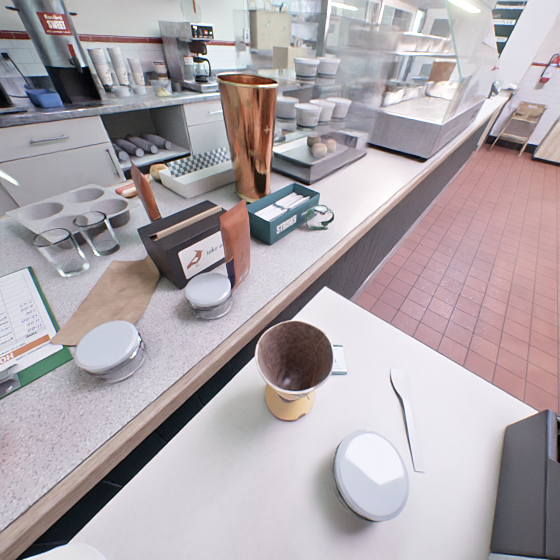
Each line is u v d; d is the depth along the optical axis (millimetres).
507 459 341
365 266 1450
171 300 523
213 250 568
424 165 1204
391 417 386
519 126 4515
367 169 1122
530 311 1781
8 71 1651
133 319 480
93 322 473
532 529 254
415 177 1089
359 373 434
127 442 350
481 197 3110
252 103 609
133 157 2079
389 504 270
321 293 563
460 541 293
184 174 870
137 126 2332
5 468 316
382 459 298
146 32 2097
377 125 1260
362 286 1681
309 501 311
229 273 499
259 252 655
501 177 3646
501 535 283
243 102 609
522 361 1488
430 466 344
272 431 363
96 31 1874
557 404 1317
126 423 359
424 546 289
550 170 4000
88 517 484
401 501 272
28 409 364
